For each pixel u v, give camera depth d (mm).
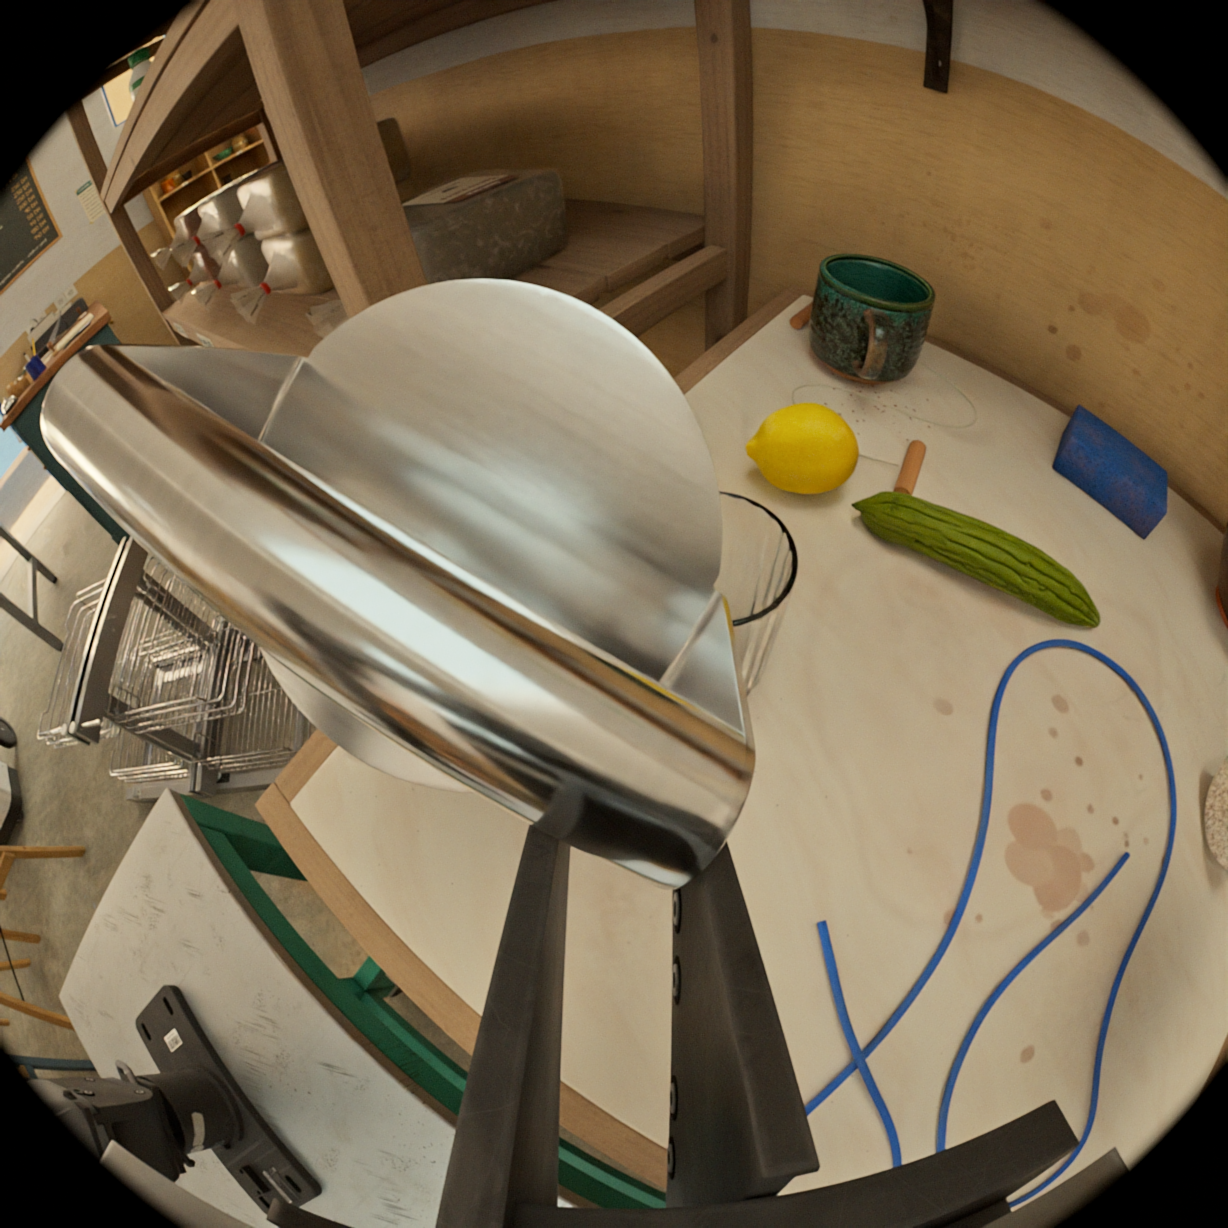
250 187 376
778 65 297
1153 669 245
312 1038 222
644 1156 162
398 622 57
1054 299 319
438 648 57
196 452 56
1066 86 145
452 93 490
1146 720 230
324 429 125
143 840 289
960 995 182
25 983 699
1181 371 255
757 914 221
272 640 57
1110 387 333
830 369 415
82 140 301
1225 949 130
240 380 104
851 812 239
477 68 437
